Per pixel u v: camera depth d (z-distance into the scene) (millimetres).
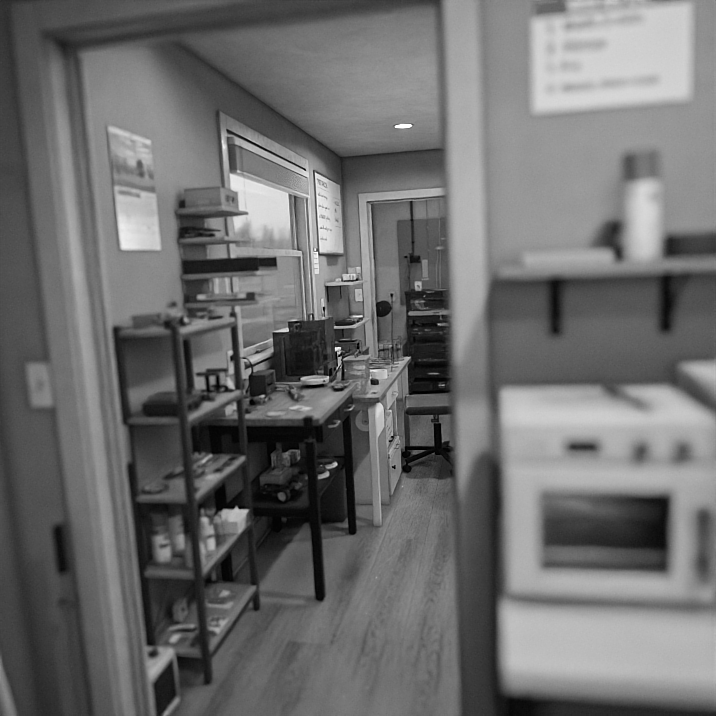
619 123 1262
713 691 810
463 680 1500
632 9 1225
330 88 3474
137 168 2322
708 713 841
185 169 2707
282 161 3878
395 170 5582
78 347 1569
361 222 5690
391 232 7176
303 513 2747
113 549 1688
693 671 834
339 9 1398
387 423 3995
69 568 1670
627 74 1243
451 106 1303
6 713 1444
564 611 995
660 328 1297
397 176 5586
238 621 2658
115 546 1697
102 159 2117
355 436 3853
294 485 2900
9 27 1481
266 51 2834
